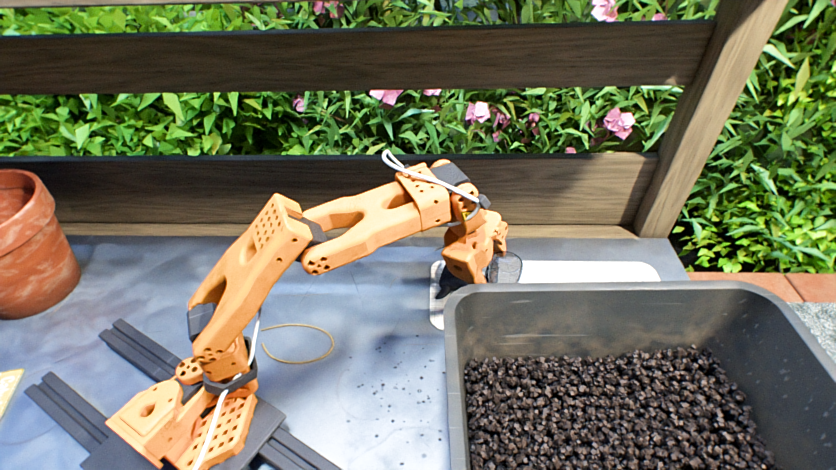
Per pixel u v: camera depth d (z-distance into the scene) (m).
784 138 1.136
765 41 0.462
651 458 0.406
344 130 1.149
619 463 0.426
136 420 0.366
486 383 0.469
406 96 1.222
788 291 1.004
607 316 0.442
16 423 0.483
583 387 0.442
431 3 1.063
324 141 1.228
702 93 0.505
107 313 0.590
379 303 0.585
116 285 0.627
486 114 1.054
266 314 0.579
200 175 0.653
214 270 0.371
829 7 1.033
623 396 0.439
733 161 1.306
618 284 0.425
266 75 0.542
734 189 1.380
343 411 0.479
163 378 0.481
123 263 0.659
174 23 1.322
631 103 1.083
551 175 0.623
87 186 0.678
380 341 0.542
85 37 0.521
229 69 0.539
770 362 0.404
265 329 0.559
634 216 0.667
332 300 0.592
